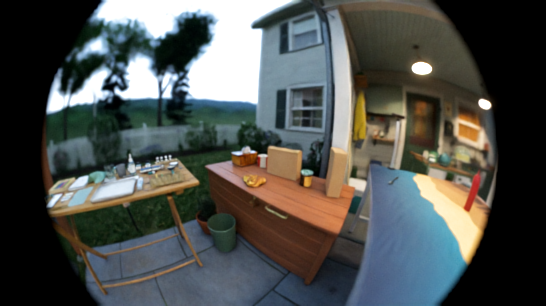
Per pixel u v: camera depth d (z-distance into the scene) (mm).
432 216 186
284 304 436
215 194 1171
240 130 3601
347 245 866
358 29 959
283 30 3041
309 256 542
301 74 3086
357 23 854
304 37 4063
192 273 570
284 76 3447
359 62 1821
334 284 530
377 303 63
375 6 386
